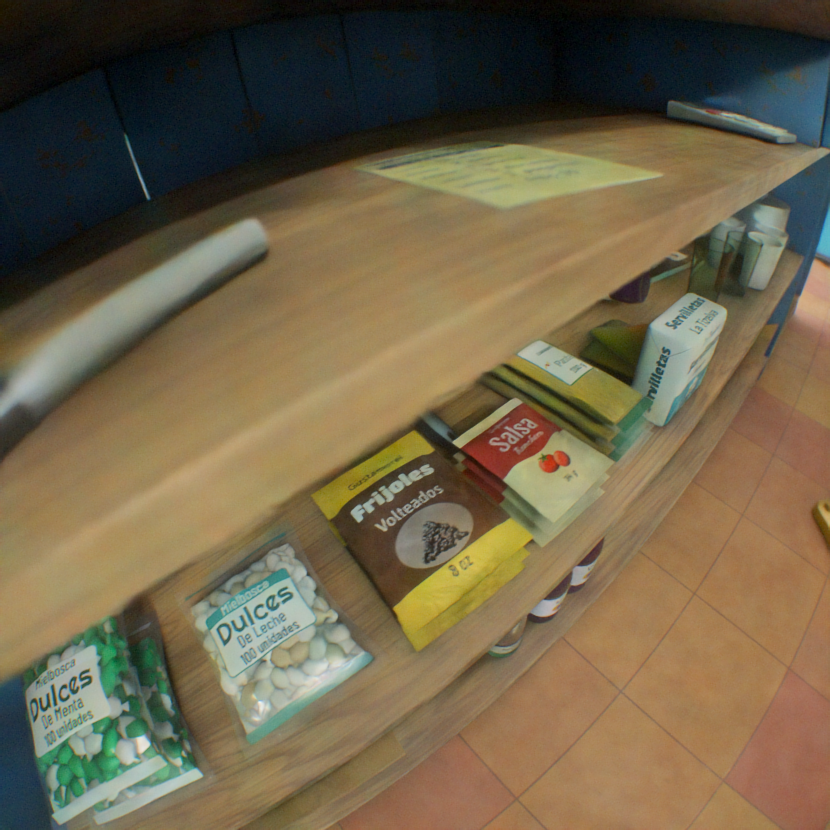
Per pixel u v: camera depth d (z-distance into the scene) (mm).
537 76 560
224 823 220
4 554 52
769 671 525
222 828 217
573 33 509
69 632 58
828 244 1521
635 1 320
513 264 99
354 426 80
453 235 119
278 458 72
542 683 617
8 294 211
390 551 310
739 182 161
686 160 194
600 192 143
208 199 251
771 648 552
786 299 868
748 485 812
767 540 706
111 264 176
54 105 246
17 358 115
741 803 382
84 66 230
